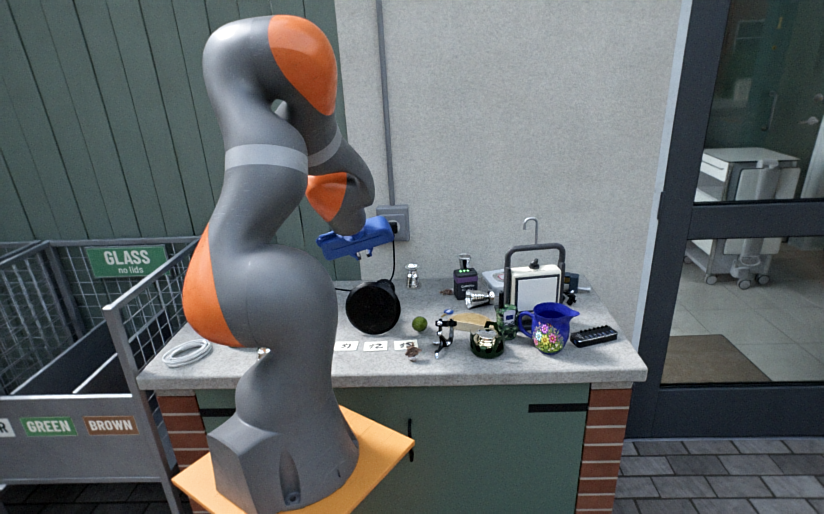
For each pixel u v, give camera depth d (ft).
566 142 5.197
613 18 4.716
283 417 2.634
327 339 2.603
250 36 2.589
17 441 4.642
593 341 4.356
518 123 5.136
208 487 2.919
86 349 5.438
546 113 5.087
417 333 4.703
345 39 4.866
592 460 4.557
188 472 3.035
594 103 5.032
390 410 4.401
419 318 4.640
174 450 4.665
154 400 5.689
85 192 5.618
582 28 4.759
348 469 2.938
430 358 4.302
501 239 5.653
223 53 2.629
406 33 4.827
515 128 5.157
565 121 5.112
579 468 4.611
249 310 2.371
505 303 4.588
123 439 4.595
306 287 2.444
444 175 5.379
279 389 2.594
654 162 5.250
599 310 4.956
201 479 2.979
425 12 4.748
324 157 3.290
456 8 4.726
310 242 5.779
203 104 5.177
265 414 2.628
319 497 2.783
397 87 5.031
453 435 4.493
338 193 3.715
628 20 4.719
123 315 6.089
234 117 2.576
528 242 5.657
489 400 4.323
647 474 6.226
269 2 4.776
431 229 5.631
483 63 4.915
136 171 5.501
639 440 6.767
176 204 5.628
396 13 4.759
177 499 4.926
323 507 2.753
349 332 4.775
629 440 6.776
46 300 6.188
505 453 4.561
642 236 5.585
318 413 2.759
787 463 6.292
